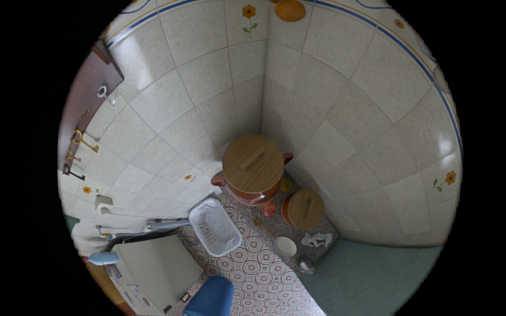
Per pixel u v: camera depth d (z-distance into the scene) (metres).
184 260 0.785
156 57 0.132
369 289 0.154
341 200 0.495
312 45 0.195
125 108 0.151
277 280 0.900
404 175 0.168
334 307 0.193
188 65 0.208
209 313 0.315
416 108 0.080
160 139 0.310
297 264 0.568
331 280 0.387
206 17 0.121
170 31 0.102
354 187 0.379
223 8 0.116
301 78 0.302
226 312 0.408
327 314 0.173
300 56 0.246
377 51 0.088
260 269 0.955
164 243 0.731
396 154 0.177
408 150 0.138
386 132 0.182
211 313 0.323
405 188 0.171
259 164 0.424
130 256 0.300
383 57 0.086
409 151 0.136
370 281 0.190
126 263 0.227
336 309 0.173
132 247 0.372
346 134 0.300
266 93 0.483
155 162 0.351
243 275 0.917
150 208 0.492
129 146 0.222
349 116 0.257
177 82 0.224
